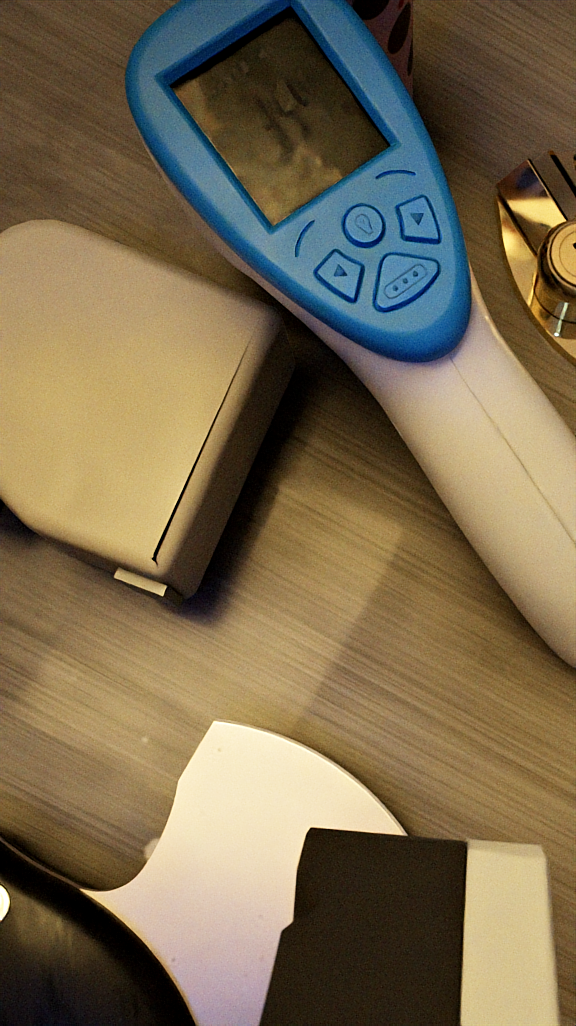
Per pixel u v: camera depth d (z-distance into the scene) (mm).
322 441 252
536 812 247
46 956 207
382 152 186
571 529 209
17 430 208
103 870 230
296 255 183
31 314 212
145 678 238
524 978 51
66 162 252
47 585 237
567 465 207
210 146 180
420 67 270
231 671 241
